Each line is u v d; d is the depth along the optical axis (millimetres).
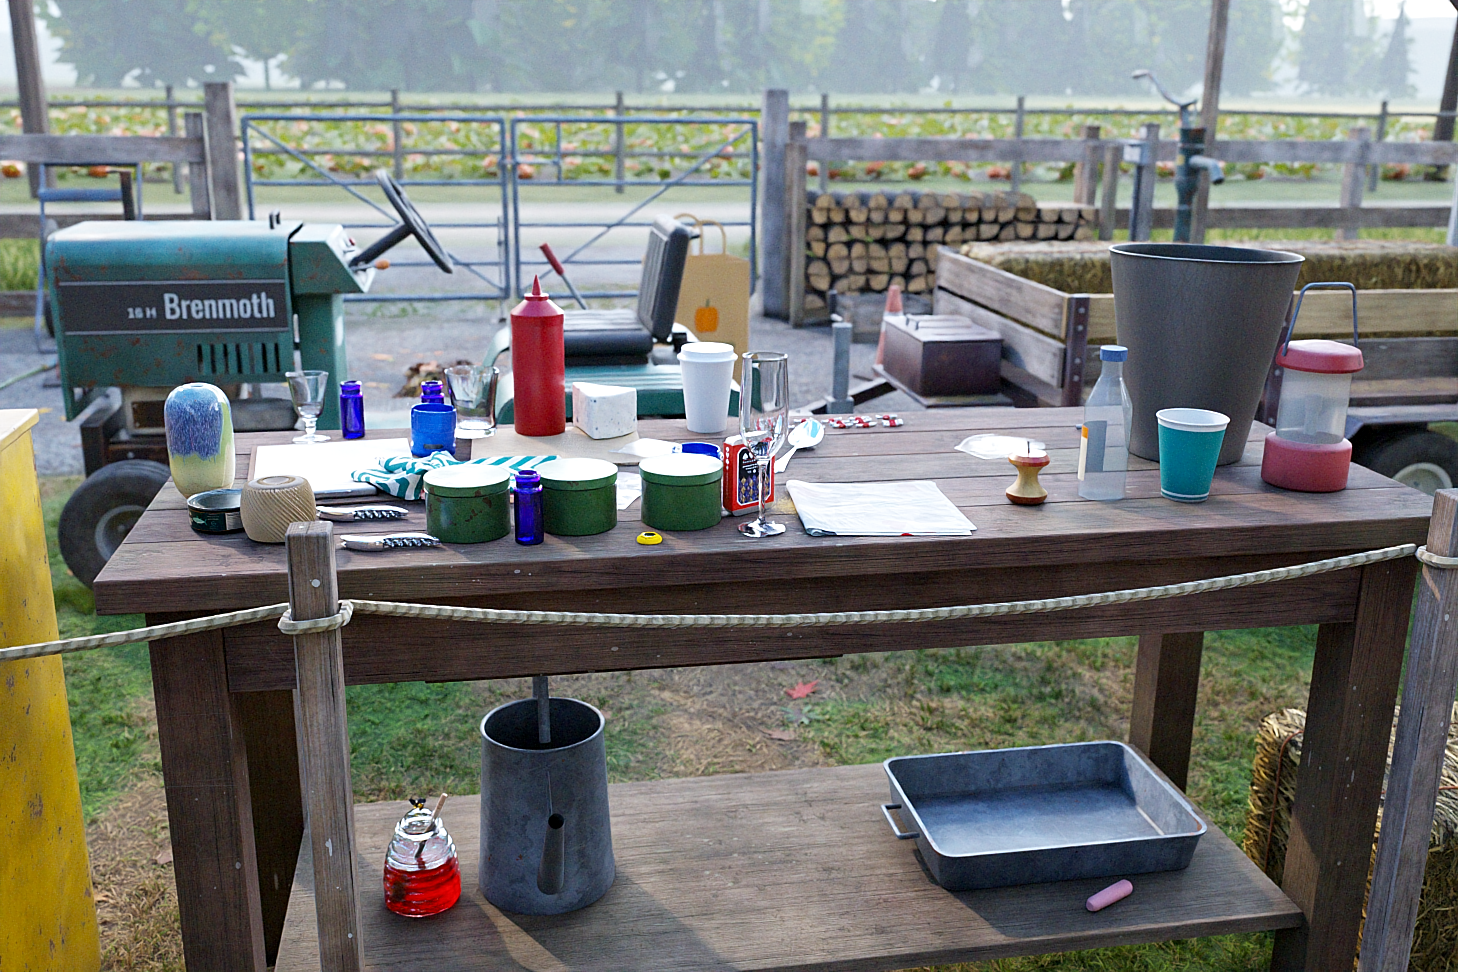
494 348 4561
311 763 1474
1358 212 9078
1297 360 1845
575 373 3993
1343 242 5120
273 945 2241
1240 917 1986
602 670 1703
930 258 8139
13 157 7516
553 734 2093
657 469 1685
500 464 1922
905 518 1728
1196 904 2016
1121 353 1782
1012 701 3235
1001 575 1740
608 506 1672
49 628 1954
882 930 1944
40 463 5110
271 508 1591
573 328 4088
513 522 1709
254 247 3792
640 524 1707
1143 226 8436
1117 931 1950
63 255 3701
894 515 1739
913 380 4358
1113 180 8229
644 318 4265
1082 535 1696
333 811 1494
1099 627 1787
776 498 1822
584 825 1963
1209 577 1797
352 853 1515
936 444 2106
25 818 1821
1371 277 4814
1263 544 1747
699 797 2298
